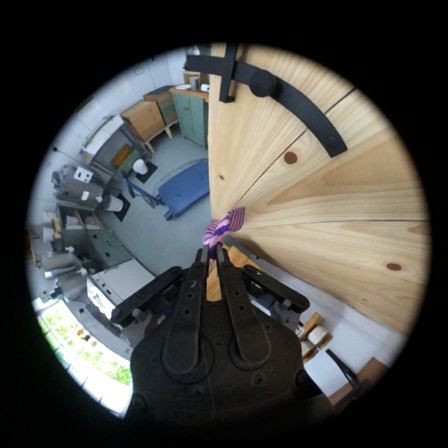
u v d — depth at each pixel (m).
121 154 0.473
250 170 0.133
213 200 0.433
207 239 0.133
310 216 0.123
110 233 0.824
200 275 0.059
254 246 0.762
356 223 0.053
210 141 0.107
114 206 0.734
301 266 0.335
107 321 0.326
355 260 0.079
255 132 0.062
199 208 1.198
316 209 0.101
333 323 0.177
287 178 0.099
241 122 0.055
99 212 0.746
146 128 0.394
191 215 1.191
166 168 0.982
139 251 1.090
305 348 0.140
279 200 0.154
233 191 0.242
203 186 0.999
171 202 0.954
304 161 0.060
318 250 0.168
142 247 1.096
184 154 0.991
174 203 0.964
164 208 1.095
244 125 0.058
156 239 1.133
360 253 0.064
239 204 0.295
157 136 0.765
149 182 0.962
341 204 0.060
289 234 0.228
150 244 1.121
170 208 0.959
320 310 0.274
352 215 0.053
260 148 0.081
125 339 0.359
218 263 0.079
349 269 0.102
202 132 0.688
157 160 0.909
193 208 1.182
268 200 0.178
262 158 0.096
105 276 0.449
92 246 0.447
